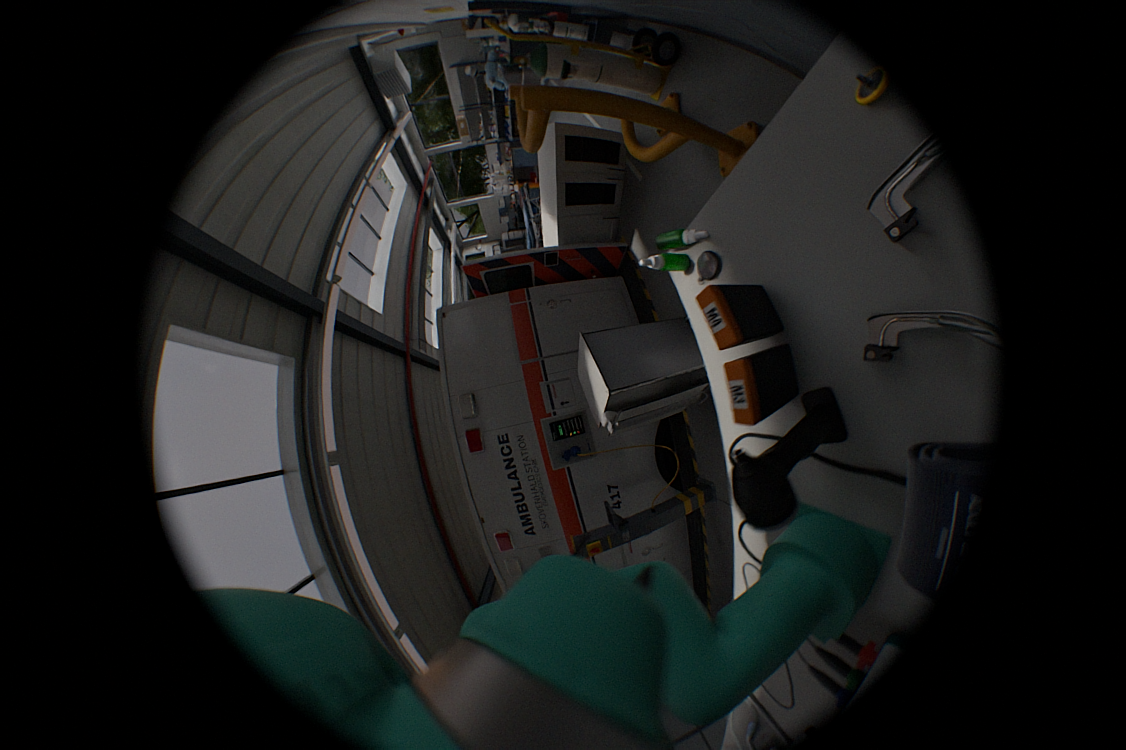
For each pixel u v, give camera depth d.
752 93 0.316
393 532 1.520
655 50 0.410
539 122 0.445
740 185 0.166
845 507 0.105
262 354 0.688
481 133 2.904
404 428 2.389
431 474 2.714
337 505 0.868
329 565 0.700
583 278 2.151
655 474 1.754
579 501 1.622
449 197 7.727
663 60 0.460
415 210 3.268
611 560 1.534
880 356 0.076
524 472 1.612
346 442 1.360
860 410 0.101
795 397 0.178
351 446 1.406
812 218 0.108
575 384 1.814
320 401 0.988
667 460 1.845
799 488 0.168
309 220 0.955
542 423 1.712
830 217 0.091
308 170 0.765
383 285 2.331
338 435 1.296
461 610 1.837
